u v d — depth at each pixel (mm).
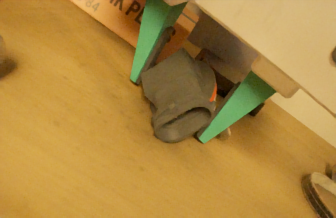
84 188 101
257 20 105
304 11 97
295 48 102
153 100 159
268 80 134
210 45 392
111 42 214
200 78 158
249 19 106
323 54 99
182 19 243
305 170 247
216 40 389
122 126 143
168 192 125
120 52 210
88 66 168
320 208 192
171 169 139
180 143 162
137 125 151
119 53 207
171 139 152
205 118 150
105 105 148
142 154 135
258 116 285
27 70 132
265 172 197
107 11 228
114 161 121
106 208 100
